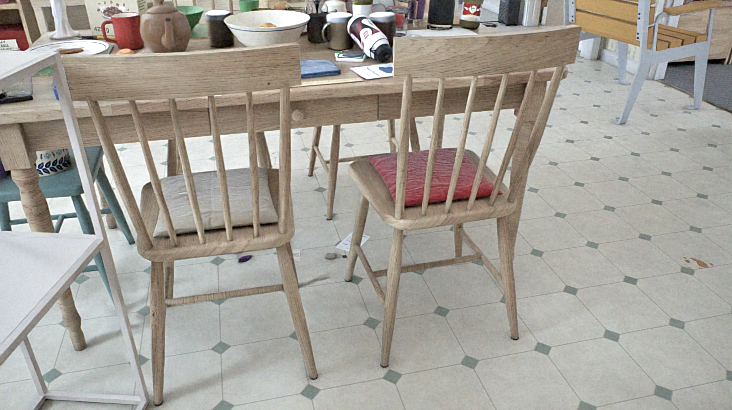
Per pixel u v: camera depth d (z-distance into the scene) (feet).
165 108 4.415
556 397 4.998
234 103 4.525
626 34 10.331
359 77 4.870
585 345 5.561
